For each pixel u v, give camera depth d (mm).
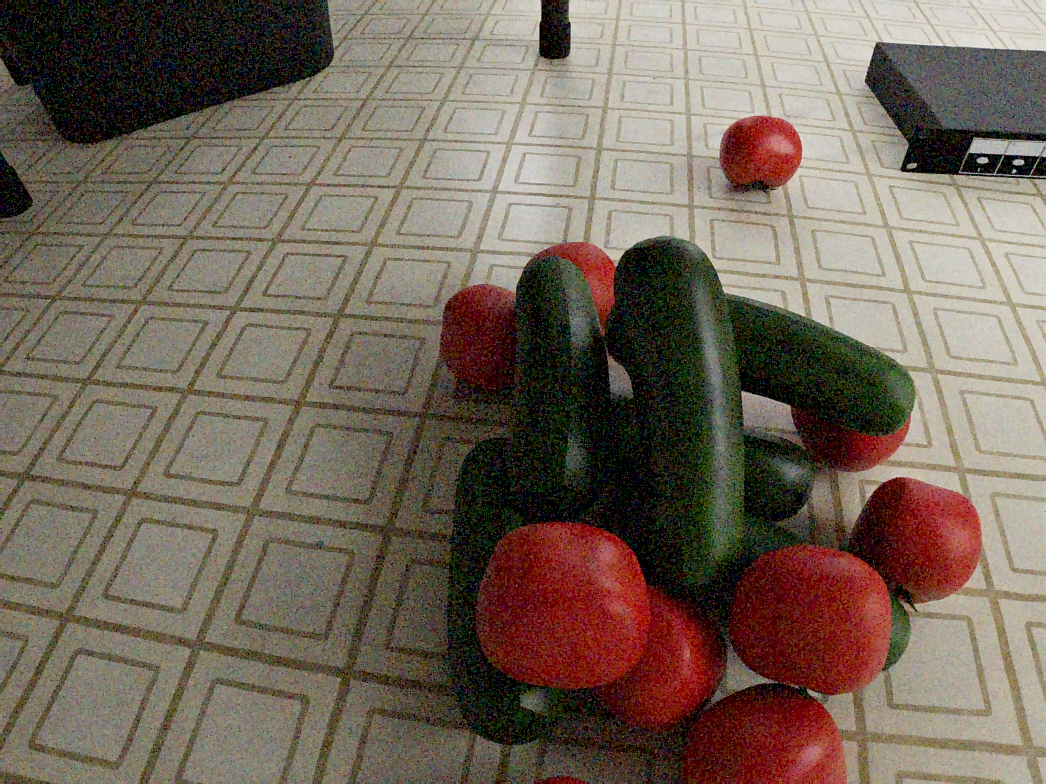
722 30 776
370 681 321
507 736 267
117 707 312
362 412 423
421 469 396
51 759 297
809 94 672
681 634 268
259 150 625
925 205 548
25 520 379
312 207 561
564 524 260
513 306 395
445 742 302
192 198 580
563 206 550
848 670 242
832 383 311
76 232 558
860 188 563
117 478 397
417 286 494
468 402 425
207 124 666
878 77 660
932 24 801
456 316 395
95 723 307
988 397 417
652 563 292
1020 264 500
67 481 396
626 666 240
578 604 230
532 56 732
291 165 605
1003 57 641
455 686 282
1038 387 421
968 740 291
